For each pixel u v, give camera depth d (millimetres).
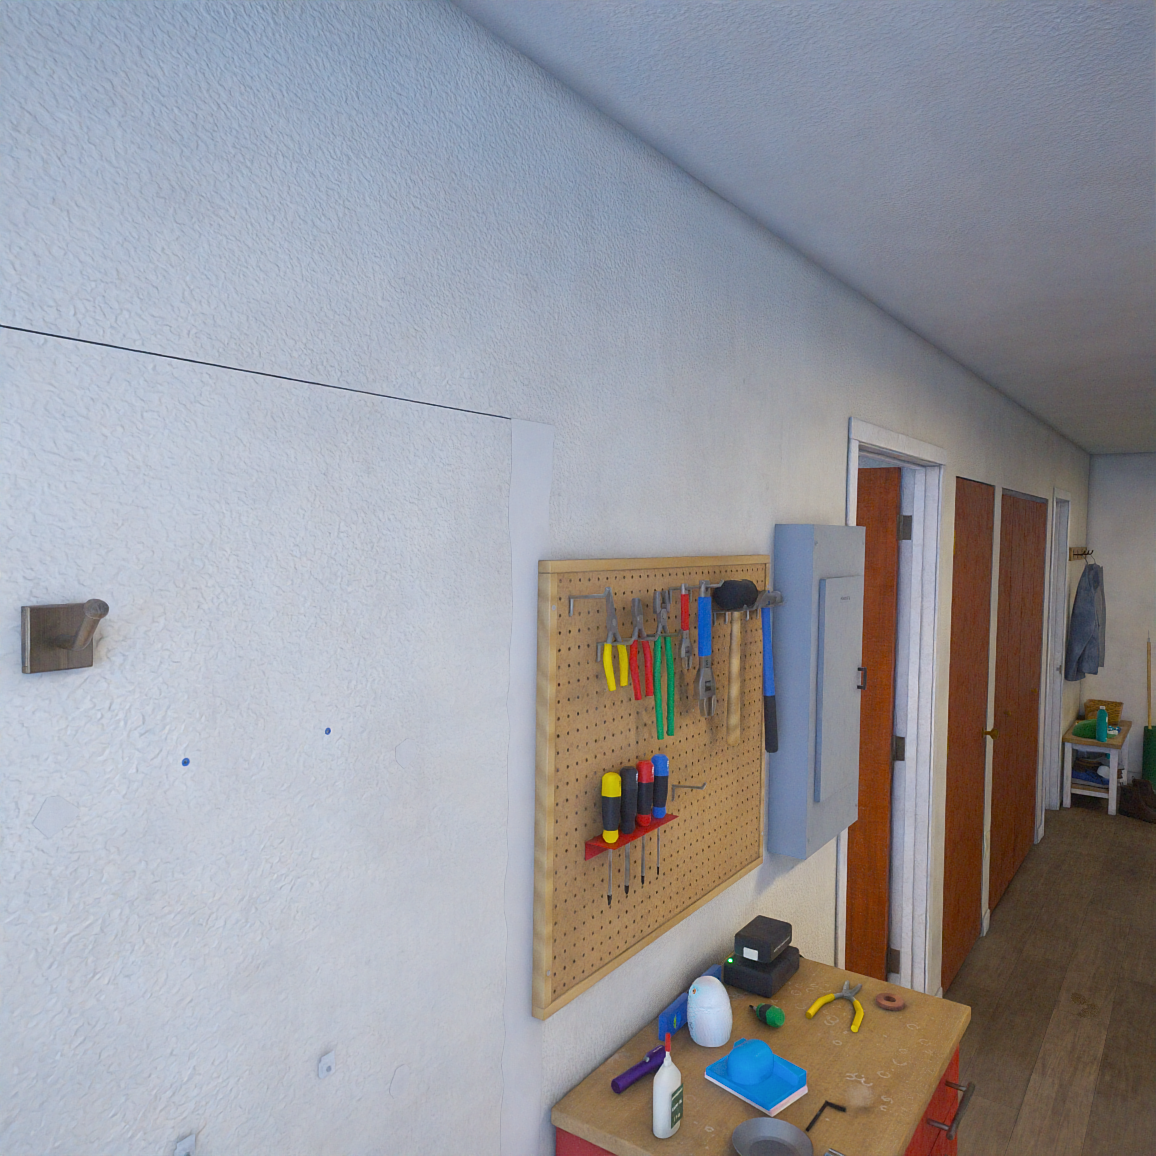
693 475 1721
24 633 754
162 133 842
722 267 1786
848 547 2198
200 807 898
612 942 1504
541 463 1325
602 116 1424
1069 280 2322
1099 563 6959
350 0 1014
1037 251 2091
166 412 853
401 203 1085
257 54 920
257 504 937
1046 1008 3576
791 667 2041
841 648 2142
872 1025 1644
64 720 789
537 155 1294
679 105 1401
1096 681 6994
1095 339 2998
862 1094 1444
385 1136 1125
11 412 746
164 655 861
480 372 1212
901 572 3325
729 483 1851
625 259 1495
